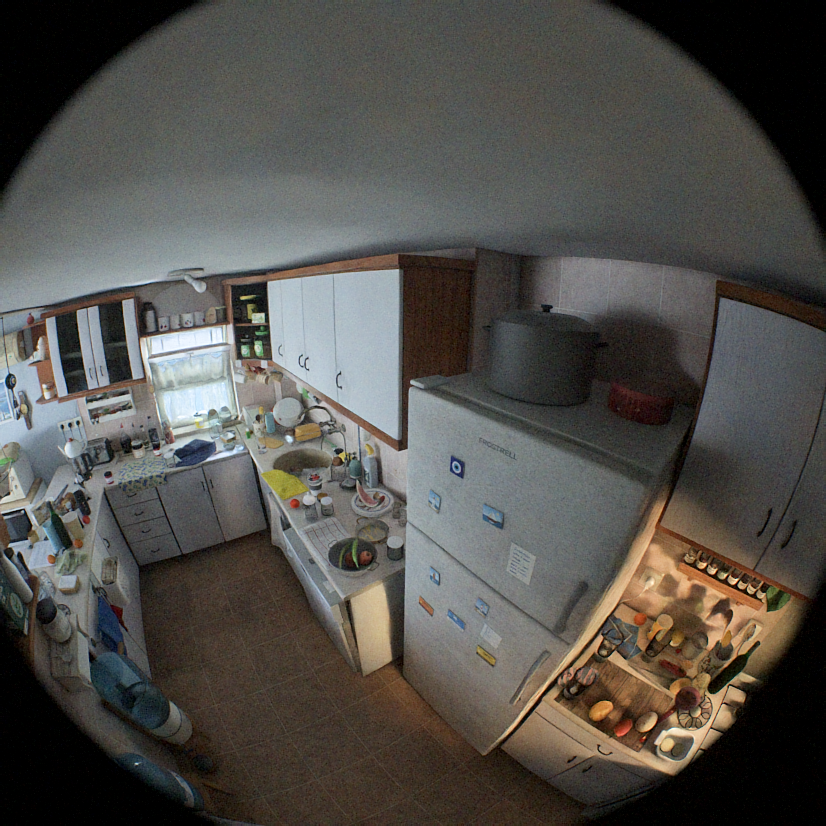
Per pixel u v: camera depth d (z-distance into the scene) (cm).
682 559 89.7
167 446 245.8
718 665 61.3
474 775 101.7
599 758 62.9
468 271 118.0
